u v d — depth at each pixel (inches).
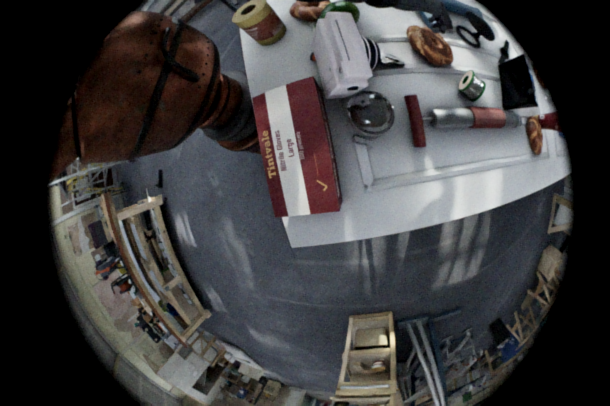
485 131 7.56
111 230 32.21
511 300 29.16
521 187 6.78
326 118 10.77
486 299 35.79
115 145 5.37
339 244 46.95
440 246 38.65
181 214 65.06
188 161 54.81
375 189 11.93
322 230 14.09
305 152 10.11
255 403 89.49
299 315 61.24
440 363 23.62
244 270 61.33
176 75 6.46
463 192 9.83
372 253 45.05
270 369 106.95
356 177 12.17
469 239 34.99
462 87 6.56
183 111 9.46
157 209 60.32
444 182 10.23
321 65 8.25
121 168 93.03
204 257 68.11
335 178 10.62
